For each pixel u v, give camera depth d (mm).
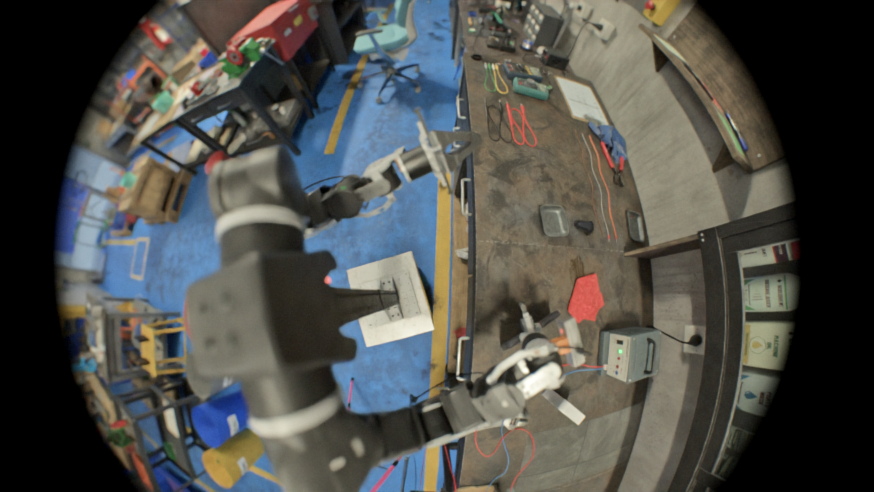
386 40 1128
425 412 290
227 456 737
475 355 483
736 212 206
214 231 1436
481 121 609
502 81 655
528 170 573
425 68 1741
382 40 1139
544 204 553
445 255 1371
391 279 839
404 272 870
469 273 670
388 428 200
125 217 1372
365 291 433
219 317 106
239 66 691
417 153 319
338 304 277
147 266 1384
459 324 1139
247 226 145
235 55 589
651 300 493
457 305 1159
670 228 441
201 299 109
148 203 1115
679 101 301
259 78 891
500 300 506
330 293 218
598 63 603
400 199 1446
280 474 91
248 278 112
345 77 1742
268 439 107
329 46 1538
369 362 1250
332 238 1401
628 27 352
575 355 278
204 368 99
